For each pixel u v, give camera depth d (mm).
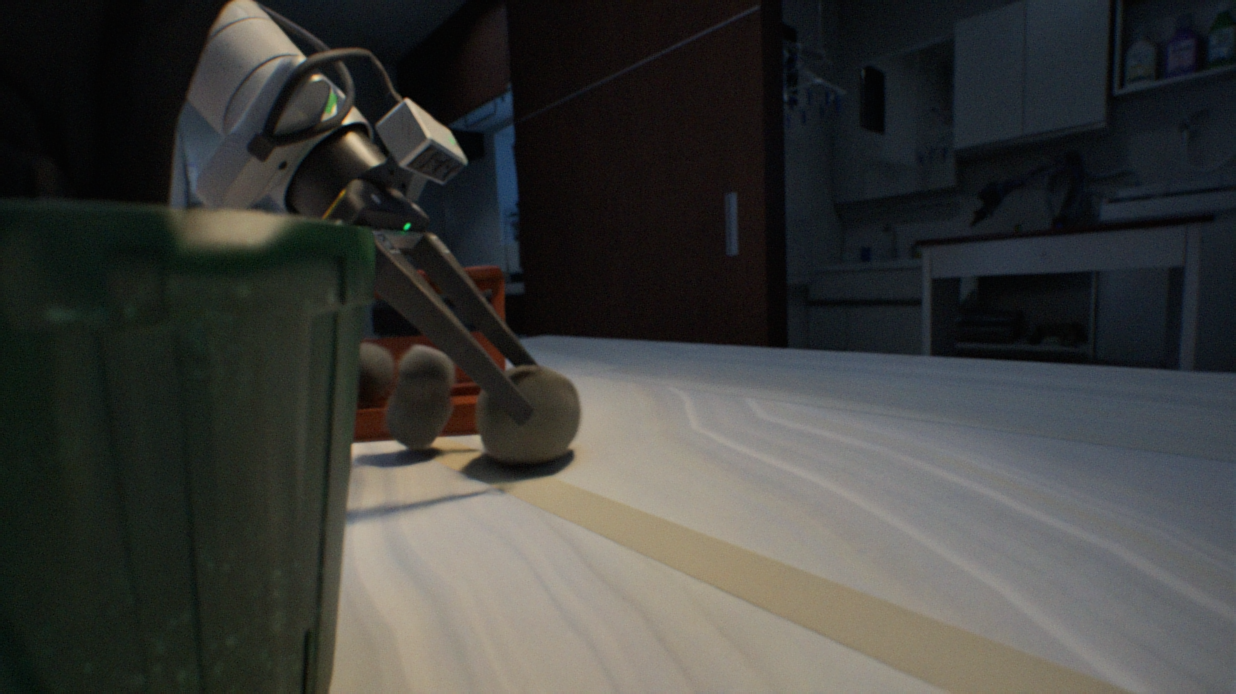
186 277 110
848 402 500
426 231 4662
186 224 109
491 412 377
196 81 333
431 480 370
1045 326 3050
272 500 136
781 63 1446
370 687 179
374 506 331
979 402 470
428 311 326
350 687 180
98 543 109
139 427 111
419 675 183
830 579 222
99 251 100
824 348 3583
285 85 287
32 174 129
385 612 221
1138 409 420
